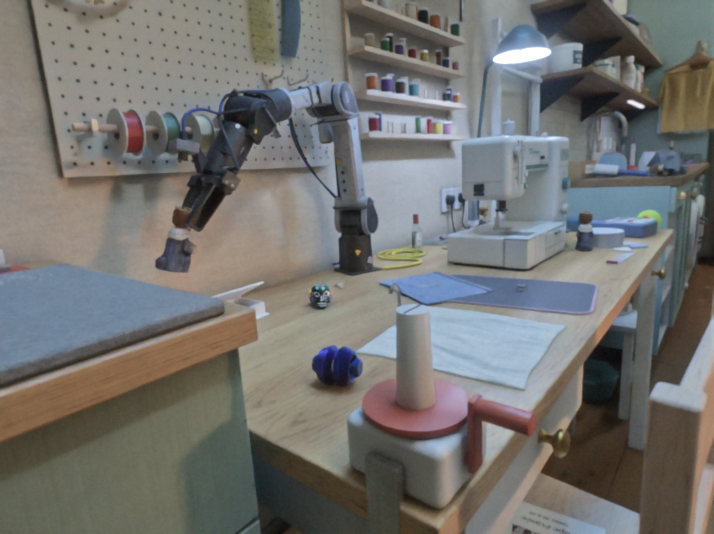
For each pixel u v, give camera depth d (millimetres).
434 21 1377
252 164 948
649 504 317
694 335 2468
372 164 1290
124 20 731
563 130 2633
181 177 848
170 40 792
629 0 3706
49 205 687
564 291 820
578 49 2074
